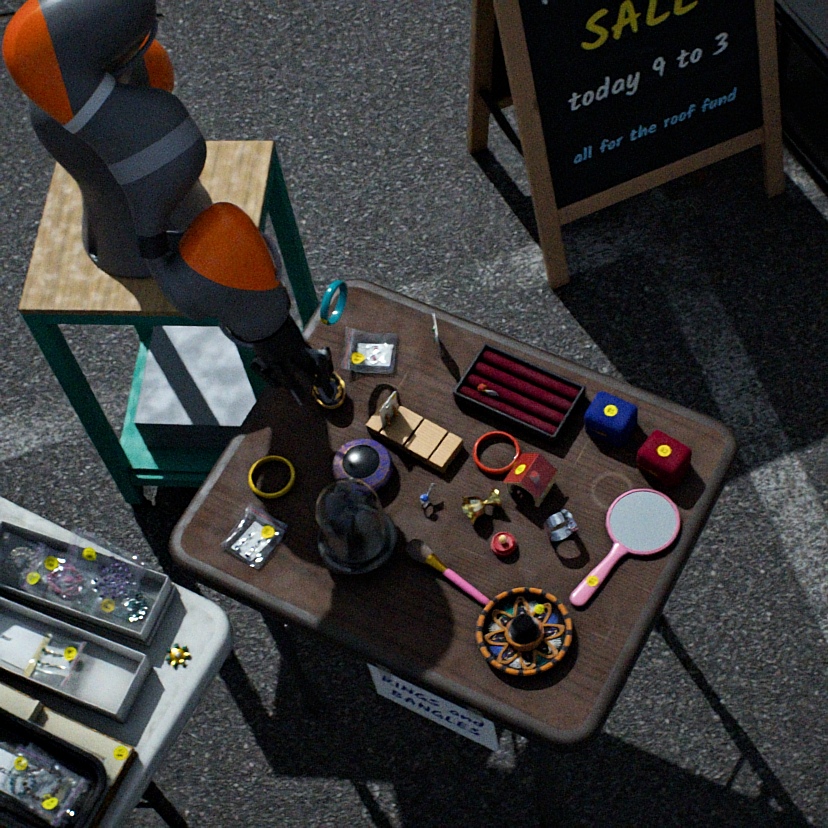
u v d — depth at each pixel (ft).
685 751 10.427
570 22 10.695
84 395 10.363
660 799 10.290
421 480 8.831
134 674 8.426
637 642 8.258
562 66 10.913
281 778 10.616
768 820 10.144
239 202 9.725
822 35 11.425
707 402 11.654
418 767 10.562
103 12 7.147
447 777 10.509
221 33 13.884
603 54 10.971
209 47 13.818
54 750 8.079
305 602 8.550
